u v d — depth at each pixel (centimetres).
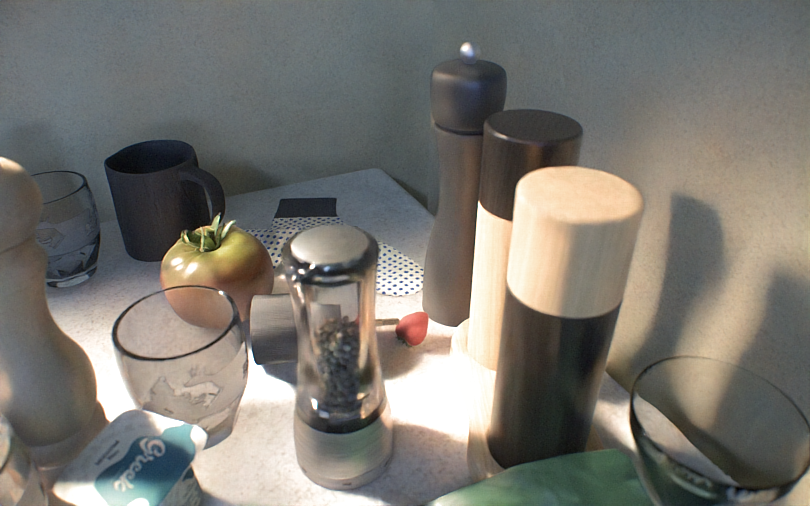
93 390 32.6
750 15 38.4
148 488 29.9
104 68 62.1
